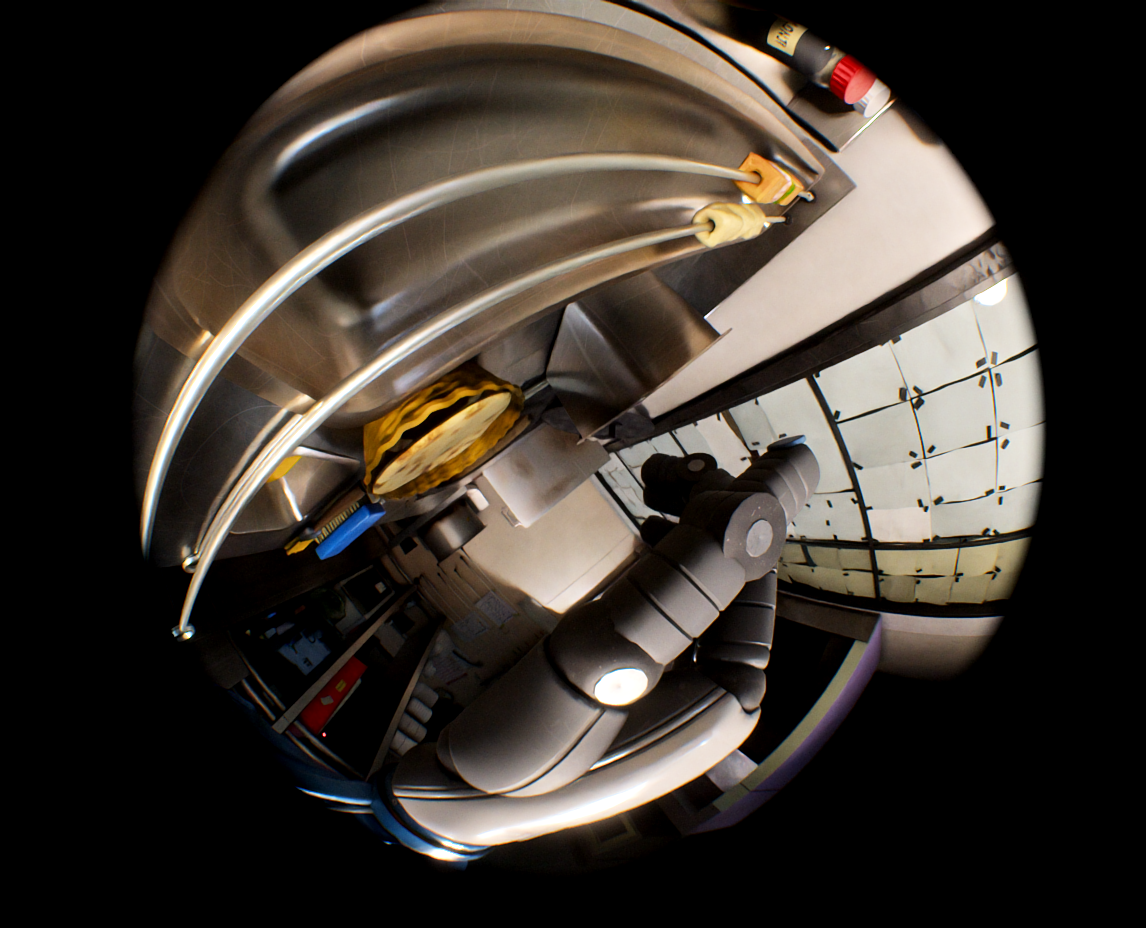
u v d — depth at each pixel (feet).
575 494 7.198
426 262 0.409
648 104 0.274
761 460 0.252
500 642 5.762
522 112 0.220
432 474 1.265
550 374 1.549
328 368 0.293
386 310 0.401
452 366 0.465
